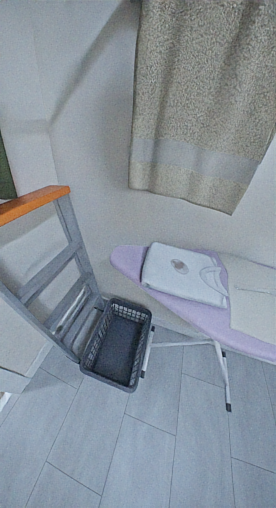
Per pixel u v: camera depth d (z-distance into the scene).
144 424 0.705
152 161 0.280
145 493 0.522
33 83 0.414
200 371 0.917
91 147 0.511
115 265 0.445
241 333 0.310
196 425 0.713
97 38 0.331
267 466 0.593
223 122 0.204
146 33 0.174
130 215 0.631
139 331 1.084
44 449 0.589
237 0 0.137
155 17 0.162
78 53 0.360
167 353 0.988
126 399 0.780
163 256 0.467
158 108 0.229
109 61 0.354
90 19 0.311
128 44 0.323
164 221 0.594
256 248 0.532
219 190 0.271
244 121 0.205
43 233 0.651
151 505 0.498
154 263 0.441
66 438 0.631
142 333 1.003
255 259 0.559
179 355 0.984
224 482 0.555
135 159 0.283
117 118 0.433
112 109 0.422
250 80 0.173
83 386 0.804
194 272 0.431
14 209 0.390
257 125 0.200
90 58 0.361
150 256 0.461
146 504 0.499
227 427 0.709
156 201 0.555
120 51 0.336
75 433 0.649
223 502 0.512
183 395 0.814
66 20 0.322
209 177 0.262
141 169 0.294
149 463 0.595
